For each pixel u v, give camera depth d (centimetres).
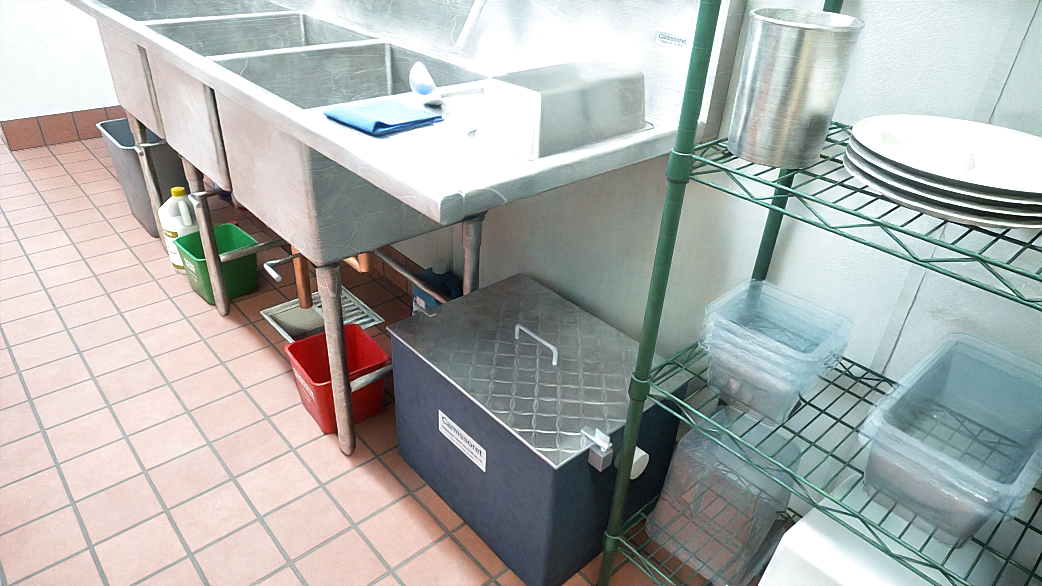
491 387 133.1
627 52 125.6
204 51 188.8
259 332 211.6
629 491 143.0
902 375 111.6
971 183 69.0
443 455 149.3
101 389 185.0
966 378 104.1
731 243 128.5
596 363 141.6
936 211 69.7
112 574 137.1
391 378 195.4
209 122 157.6
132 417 176.3
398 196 91.3
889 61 98.1
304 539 146.7
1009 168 74.5
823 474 129.6
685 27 114.9
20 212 274.6
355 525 150.5
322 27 196.3
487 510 141.7
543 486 121.6
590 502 132.0
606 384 135.7
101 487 156.1
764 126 82.4
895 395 113.6
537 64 144.2
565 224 162.2
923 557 81.1
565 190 158.3
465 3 155.3
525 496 127.7
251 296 229.2
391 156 95.6
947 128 85.5
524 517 130.6
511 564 141.3
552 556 130.7
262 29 196.8
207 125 159.3
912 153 79.9
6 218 269.4
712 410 145.8
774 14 85.5
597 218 153.4
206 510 152.0
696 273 137.1
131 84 200.3
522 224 174.6
